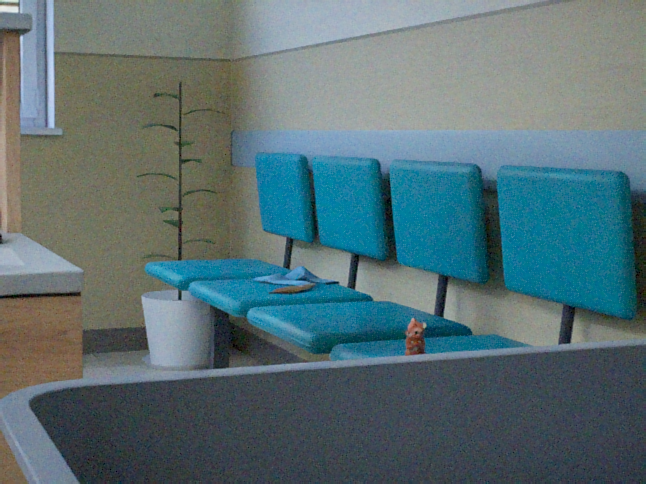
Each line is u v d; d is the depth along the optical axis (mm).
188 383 320
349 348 2403
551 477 368
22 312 1326
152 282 4664
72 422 306
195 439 320
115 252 4589
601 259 2248
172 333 4256
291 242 3954
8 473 1337
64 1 4413
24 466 237
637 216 2306
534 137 2608
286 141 4083
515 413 363
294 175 3753
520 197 2488
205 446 321
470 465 356
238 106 4644
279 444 330
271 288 3305
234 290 3262
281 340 4244
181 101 4640
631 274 2199
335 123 3724
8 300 1318
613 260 2214
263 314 2872
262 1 4348
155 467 315
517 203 2503
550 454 368
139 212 4613
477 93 2880
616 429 379
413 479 348
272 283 3396
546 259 2427
